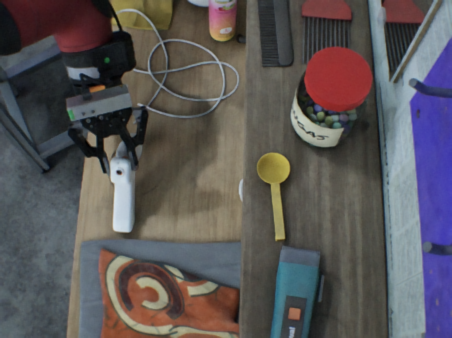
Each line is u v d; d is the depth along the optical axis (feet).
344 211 2.168
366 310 2.040
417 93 1.659
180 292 3.136
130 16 3.794
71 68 2.665
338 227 2.146
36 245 5.897
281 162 2.217
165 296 3.121
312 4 2.468
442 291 1.396
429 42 1.689
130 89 3.613
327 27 2.450
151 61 3.685
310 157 2.241
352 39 2.431
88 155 2.963
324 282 2.074
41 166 6.032
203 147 3.483
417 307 1.713
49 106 6.455
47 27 2.383
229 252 3.236
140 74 3.651
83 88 2.534
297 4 2.490
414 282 1.756
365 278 2.080
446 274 1.376
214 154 3.469
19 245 5.893
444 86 1.434
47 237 5.929
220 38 3.680
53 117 6.407
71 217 6.009
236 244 3.249
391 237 2.055
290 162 2.233
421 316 1.671
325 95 1.884
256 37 2.426
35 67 6.175
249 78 2.357
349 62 1.929
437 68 1.487
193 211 3.345
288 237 2.131
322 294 2.059
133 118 3.544
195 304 3.080
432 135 1.522
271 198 2.182
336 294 2.059
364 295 2.059
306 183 2.204
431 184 1.520
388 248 2.100
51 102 6.472
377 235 2.137
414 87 1.202
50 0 2.347
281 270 1.993
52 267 5.821
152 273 3.171
